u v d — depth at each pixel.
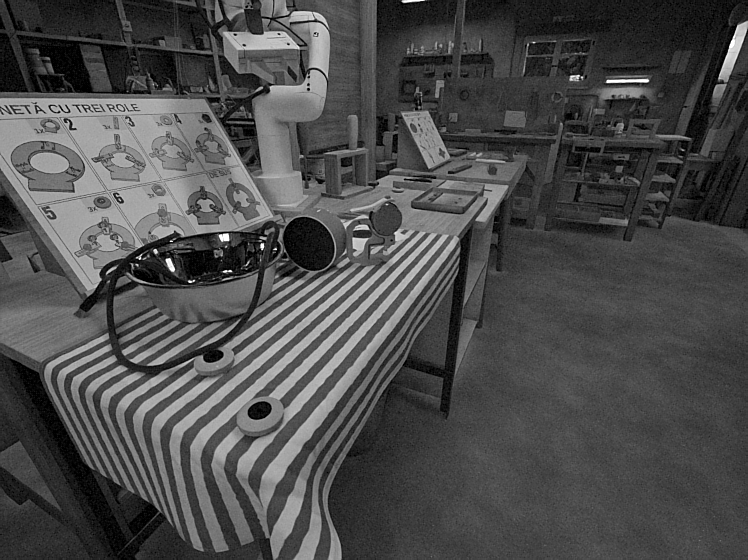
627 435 1.426
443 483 1.246
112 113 0.651
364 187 1.209
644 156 3.431
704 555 1.050
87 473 0.755
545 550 1.061
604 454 1.349
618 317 2.200
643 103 5.946
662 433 1.434
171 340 0.458
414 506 1.175
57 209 0.539
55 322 0.496
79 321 0.499
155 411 0.353
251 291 0.493
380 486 1.236
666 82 5.730
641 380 1.706
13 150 0.521
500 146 3.513
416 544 1.075
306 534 0.293
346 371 0.406
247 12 0.653
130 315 0.513
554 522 1.131
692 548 1.066
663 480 1.257
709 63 5.029
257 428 0.321
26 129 0.541
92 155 0.602
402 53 7.180
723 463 1.316
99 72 3.588
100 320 0.501
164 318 0.504
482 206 1.068
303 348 0.444
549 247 3.244
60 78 3.355
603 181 3.375
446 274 0.729
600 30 5.812
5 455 1.089
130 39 3.746
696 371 1.763
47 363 0.418
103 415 0.381
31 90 3.254
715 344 1.959
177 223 0.680
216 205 0.761
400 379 1.653
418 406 1.558
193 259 0.599
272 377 0.398
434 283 0.656
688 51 5.491
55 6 3.539
